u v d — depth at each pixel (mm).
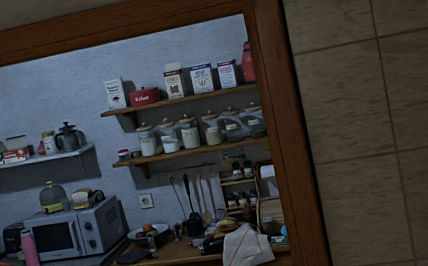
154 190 4049
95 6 1309
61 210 3936
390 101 1208
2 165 4003
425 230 1238
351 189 1255
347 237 1275
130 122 4001
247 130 3844
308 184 1242
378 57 1199
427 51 1177
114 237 3944
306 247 1266
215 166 3930
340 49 1211
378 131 1224
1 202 4311
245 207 3706
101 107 4026
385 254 1264
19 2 1344
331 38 1211
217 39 3784
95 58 3975
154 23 1252
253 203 3863
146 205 4067
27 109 4142
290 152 1239
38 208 4257
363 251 1273
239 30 3746
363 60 1206
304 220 1257
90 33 1285
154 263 3610
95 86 4009
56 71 4049
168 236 4040
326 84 1229
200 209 4004
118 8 1262
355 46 1204
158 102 3732
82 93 4037
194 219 3945
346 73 1217
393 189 1237
